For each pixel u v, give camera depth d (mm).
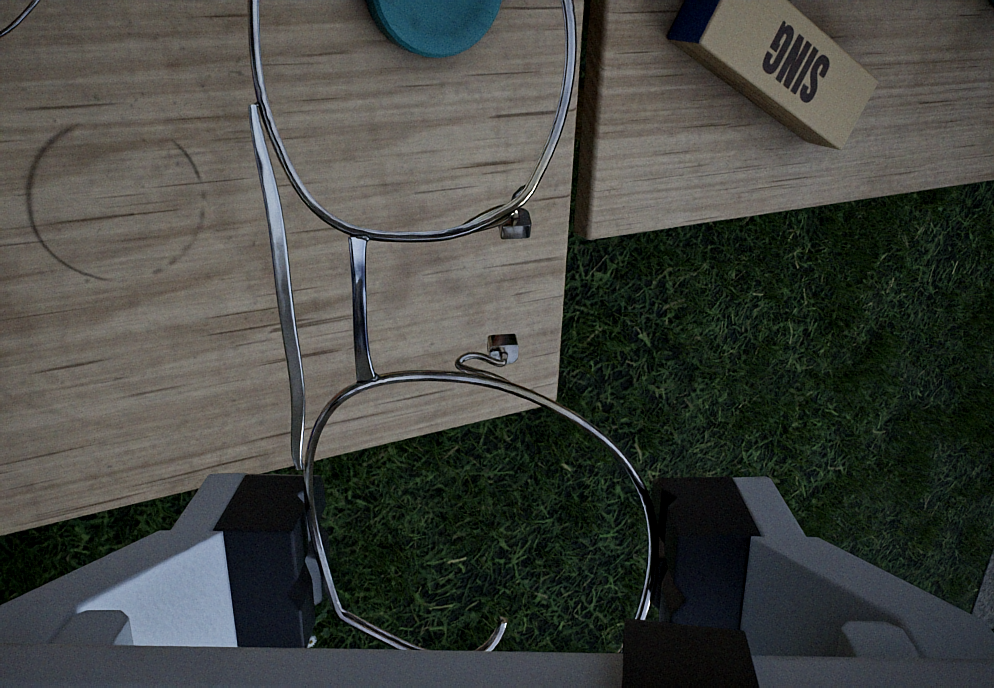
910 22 722
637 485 109
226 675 66
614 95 617
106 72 303
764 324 1420
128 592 92
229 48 318
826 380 1541
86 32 296
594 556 1450
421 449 1195
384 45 344
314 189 354
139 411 357
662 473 1448
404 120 360
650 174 659
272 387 380
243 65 323
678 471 1465
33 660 68
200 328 355
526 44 372
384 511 1208
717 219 709
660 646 67
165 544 99
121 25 300
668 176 668
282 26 324
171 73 313
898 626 83
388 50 346
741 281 1356
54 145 304
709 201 697
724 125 673
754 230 1326
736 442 1506
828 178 749
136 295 338
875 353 1567
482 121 377
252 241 351
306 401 391
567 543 1407
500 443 1256
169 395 360
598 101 614
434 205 382
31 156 303
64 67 297
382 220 373
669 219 685
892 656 78
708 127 667
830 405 1590
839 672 66
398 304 393
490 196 393
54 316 327
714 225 1284
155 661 68
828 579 90
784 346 1465
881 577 90
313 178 352
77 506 360
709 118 664
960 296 1616
